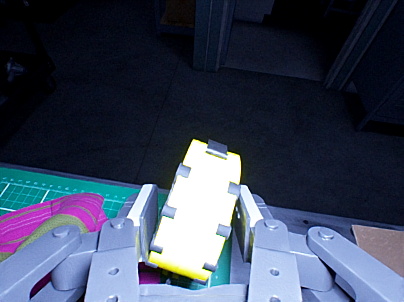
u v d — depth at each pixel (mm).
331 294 84
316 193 1321
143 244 101
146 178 1309
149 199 112
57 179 286
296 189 1329
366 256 75
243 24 2560
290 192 1314
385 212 1276
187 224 109
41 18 2270
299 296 54
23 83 1363
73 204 239
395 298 59
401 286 63
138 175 1317
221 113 1668
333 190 1341
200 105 1705
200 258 109
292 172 1398
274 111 1719
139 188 290
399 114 1485
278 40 2389
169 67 1971
